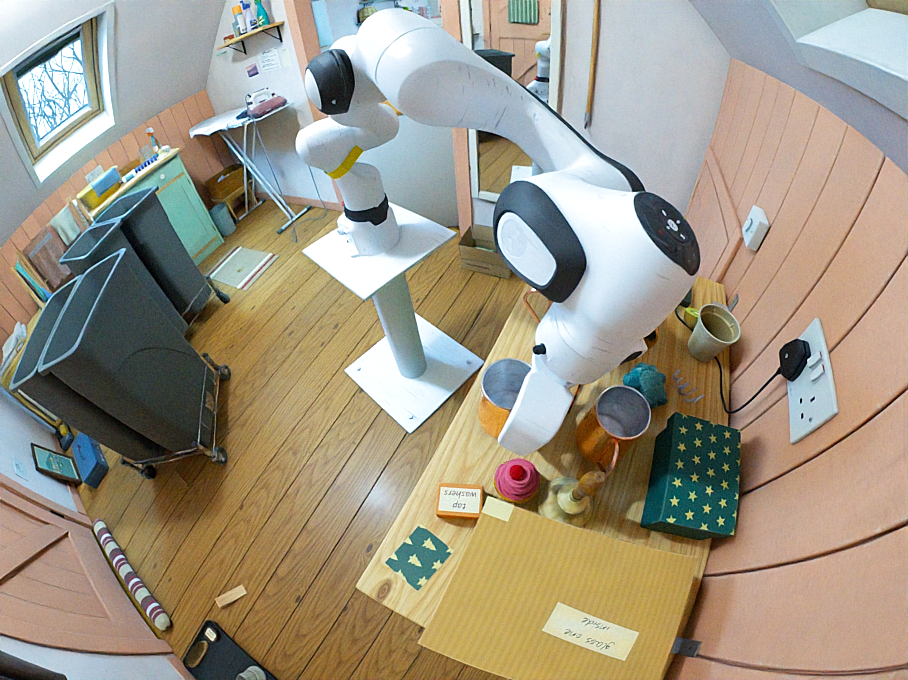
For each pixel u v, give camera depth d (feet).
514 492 1.396
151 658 1.903
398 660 2.646
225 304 6.312
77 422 2.583
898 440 0.364
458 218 6.966
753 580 0.778
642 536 1.310
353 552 3.468
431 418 4.508
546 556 1.029
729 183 2.476
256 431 4.518
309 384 4.974
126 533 3.365
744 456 1.297
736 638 0.650
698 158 3.557
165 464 4.167
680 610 0.806
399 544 1.415
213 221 7.629
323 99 1.300
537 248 0.858
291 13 4.153
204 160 7.498
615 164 1.012
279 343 5.524
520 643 0.842
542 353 1.081
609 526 1.369
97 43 2.540
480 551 1.065
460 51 0.946
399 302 3.680
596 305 0.821
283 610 2.980
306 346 5.435
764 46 1.117
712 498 1.132
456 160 5.540
